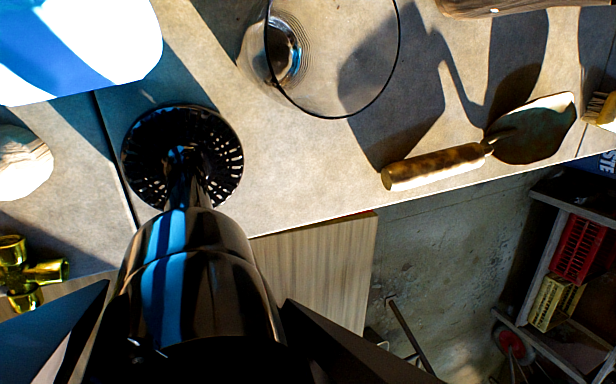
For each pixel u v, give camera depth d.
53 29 0.117
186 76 0.233
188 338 0.055
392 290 1.754
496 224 1.903
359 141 0.318
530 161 0.400
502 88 0.367
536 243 2.222
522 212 1.968
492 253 2.028
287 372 0.081
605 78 0.442
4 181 0.178
